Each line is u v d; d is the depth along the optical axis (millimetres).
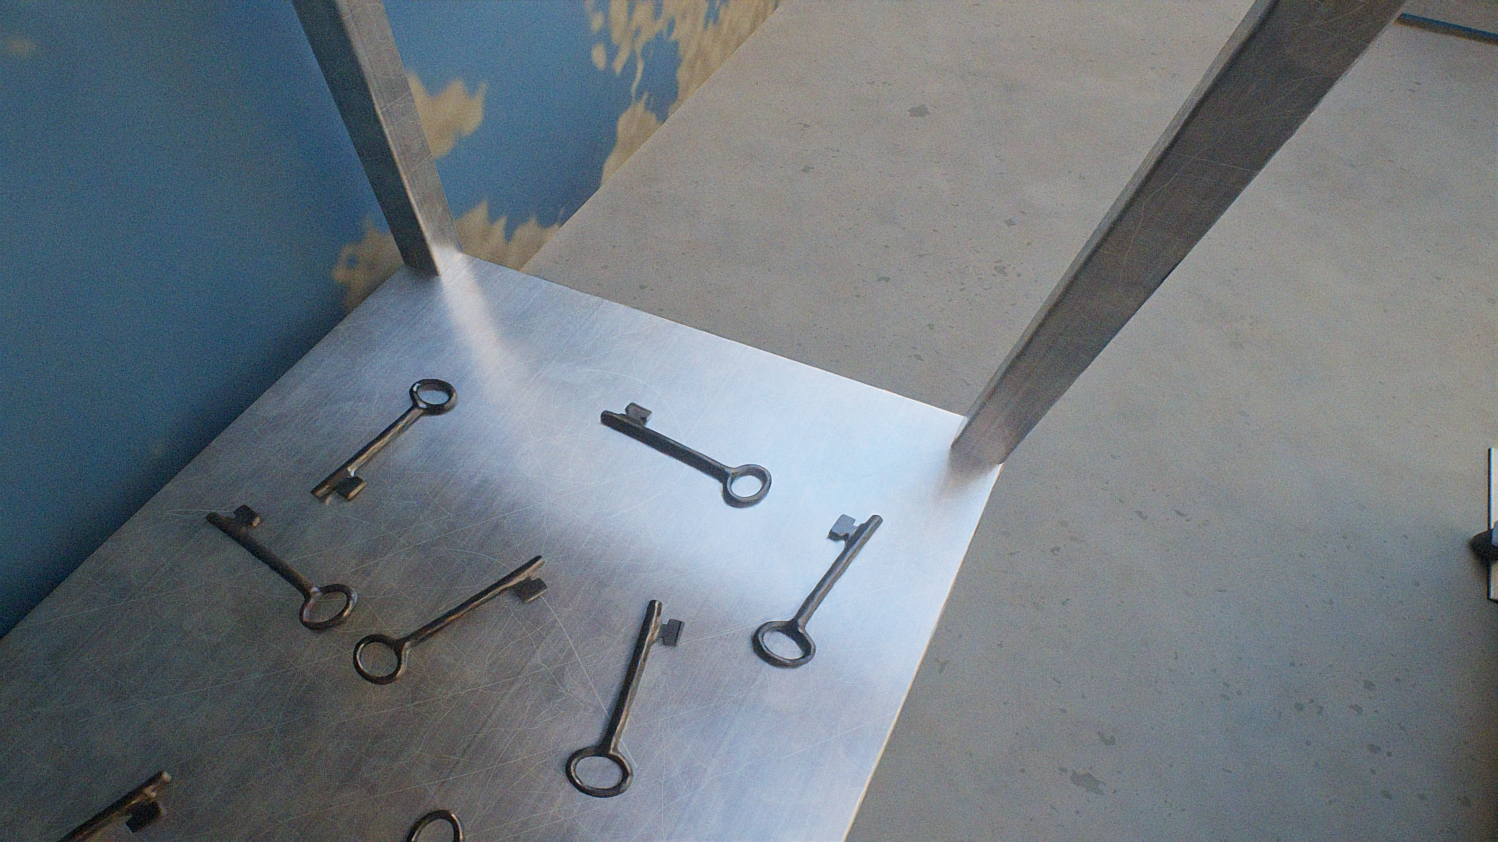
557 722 445
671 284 905
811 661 463
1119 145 1040
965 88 1117
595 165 960
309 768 433
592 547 506
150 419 553
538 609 483
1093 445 774
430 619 481
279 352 636
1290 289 889
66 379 482
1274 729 621
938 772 608
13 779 431
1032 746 617
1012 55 1164
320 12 442
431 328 613
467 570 499
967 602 685
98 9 400
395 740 441
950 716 631
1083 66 1146
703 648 468
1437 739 614
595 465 541
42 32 383
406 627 478
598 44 835
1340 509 730
